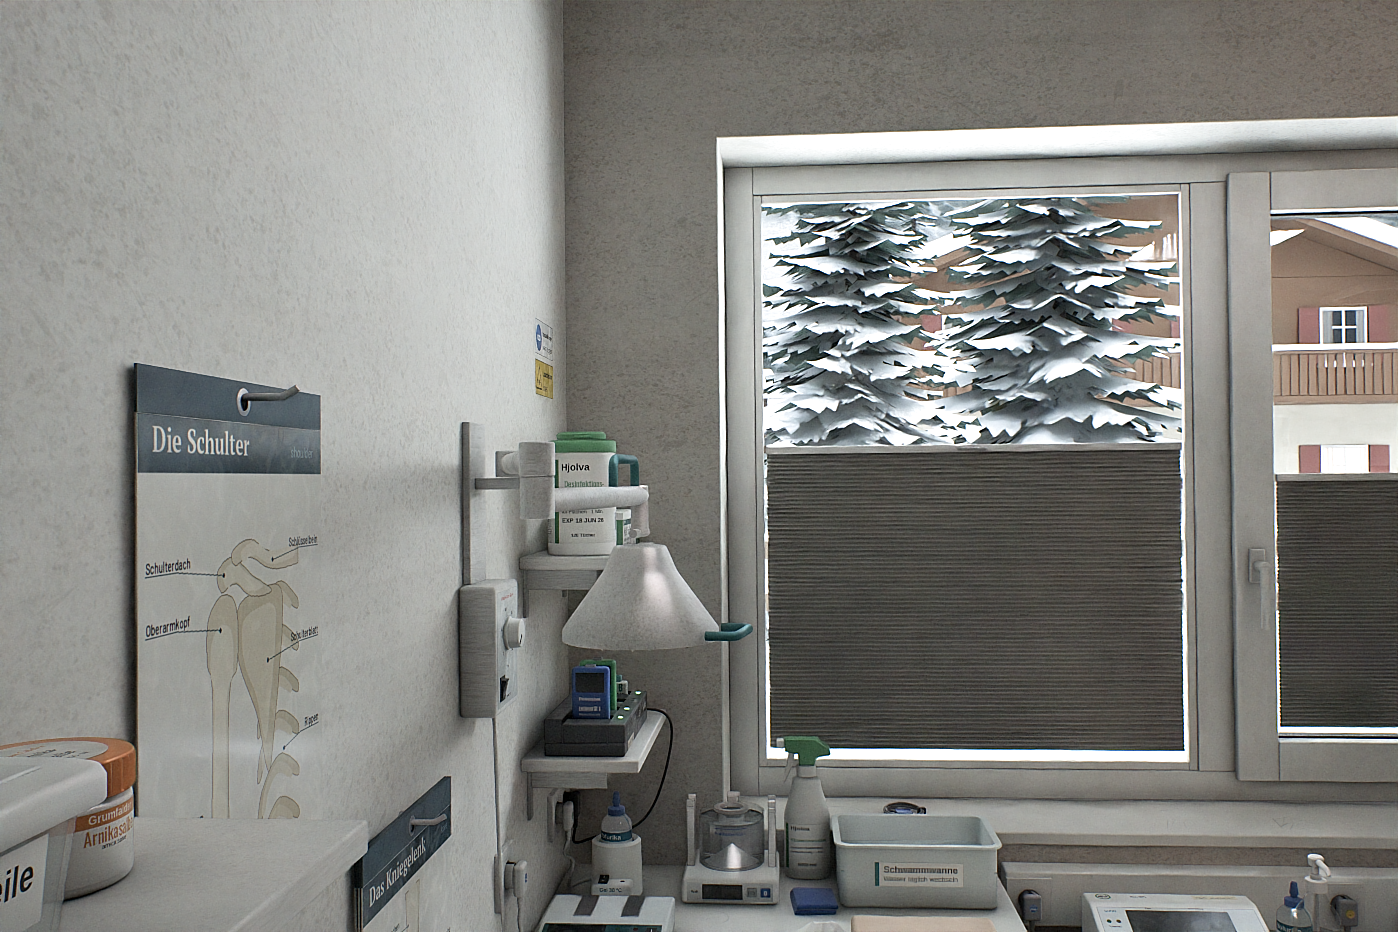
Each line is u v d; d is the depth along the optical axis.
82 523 0.710
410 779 1.318
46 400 0.676
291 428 0.995
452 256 1.506
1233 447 2.365
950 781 2.419
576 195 2.279
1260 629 2.355
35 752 0.540
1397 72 2.166
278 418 0.970
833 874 2.184
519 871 1.705
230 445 0.886
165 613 0.791
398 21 1.304
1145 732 2.398
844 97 2.242
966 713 2.427
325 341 1.087
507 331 1.800
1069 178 2.415
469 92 1.597
